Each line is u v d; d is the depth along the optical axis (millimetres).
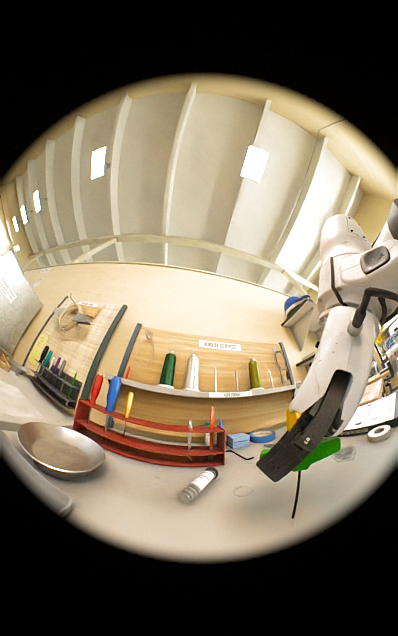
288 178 901
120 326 535
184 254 2542
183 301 752
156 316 630
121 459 94
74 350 342
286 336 737
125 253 2417
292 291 3002
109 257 2434
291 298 769
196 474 101
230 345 557
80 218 1305
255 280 2990
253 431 330
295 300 730
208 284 945
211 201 1601
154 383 377
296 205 1288
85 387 271
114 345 463
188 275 982
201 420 322
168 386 325
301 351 670
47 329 323
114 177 863
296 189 1027
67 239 1627
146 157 742
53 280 613
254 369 424
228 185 1314
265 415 351
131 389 339
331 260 71
